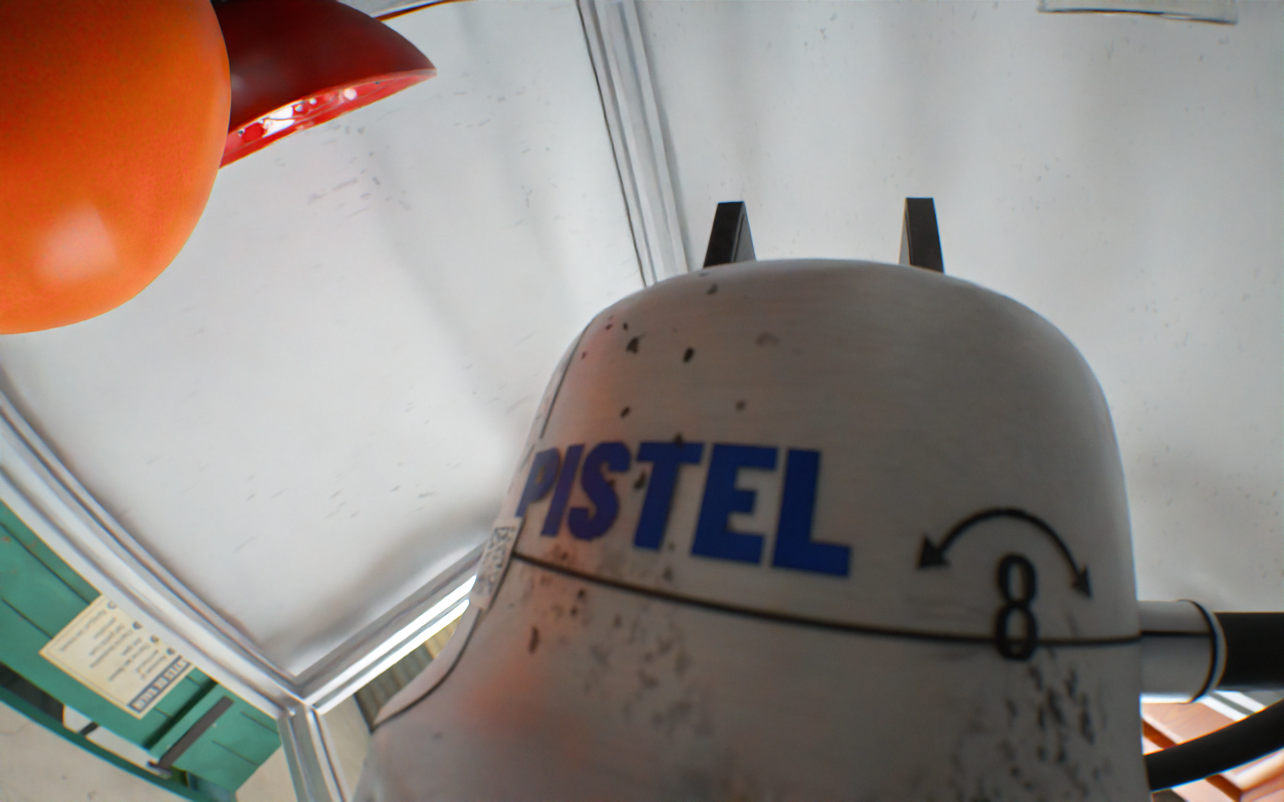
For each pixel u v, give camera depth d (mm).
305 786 374
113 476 329
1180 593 322
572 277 594
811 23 349
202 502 382
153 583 328
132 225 72
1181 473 296
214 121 84
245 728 949
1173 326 258
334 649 506
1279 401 216
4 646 526
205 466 379
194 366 356
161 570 351
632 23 454
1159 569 335
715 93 470
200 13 72
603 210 571
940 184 349
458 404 533
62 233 58
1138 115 215
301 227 378
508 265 528
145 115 64
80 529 275
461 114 435
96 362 293
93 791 560
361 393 467
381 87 306
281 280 386
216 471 388
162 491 356
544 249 553
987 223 335
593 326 60
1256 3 134
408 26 375
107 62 53
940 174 344
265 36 168
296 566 466
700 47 450
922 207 65
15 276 55
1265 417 228
